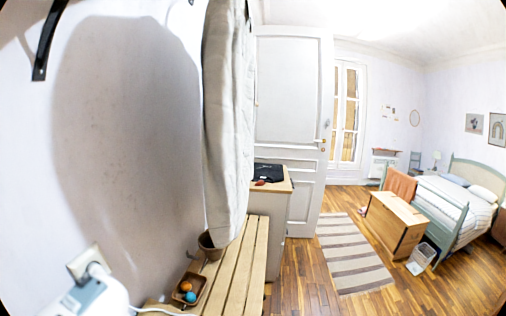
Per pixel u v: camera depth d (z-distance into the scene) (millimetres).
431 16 774
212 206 291
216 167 279
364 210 1979
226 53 230
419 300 515
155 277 344
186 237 562
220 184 289
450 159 1684
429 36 1168
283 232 947
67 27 89
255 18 1922
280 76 1303
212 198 287
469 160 1198
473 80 895
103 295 80
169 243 444
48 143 112
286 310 806
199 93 631
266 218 871
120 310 85
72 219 148
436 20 771
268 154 1466
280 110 1369
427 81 2185
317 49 1199
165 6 302
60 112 128
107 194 234
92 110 191
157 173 404
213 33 217
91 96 184
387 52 2272
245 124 571
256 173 1058
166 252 421
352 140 2931
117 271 220
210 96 245
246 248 637
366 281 920
